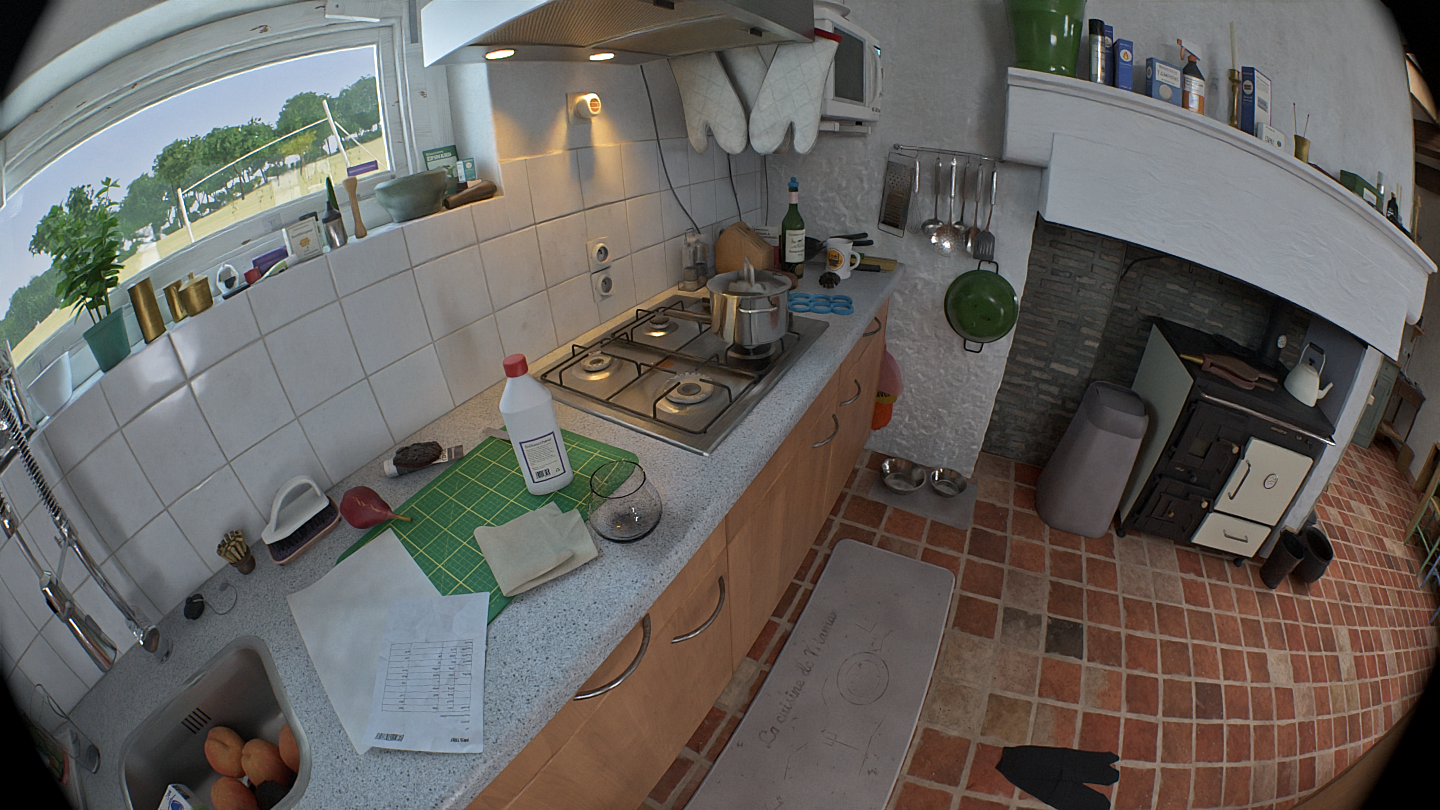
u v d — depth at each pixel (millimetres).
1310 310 610
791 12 699
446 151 846
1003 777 814
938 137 1352
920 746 958
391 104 725
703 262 1572
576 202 1031
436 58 587
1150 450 1324
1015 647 1165
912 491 1805
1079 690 967
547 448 625
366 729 316
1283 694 514
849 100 1156
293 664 360
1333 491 1095
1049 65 868
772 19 652
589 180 1045
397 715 344
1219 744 558
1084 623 1167
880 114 1414
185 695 246
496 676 407
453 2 511
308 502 561
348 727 314
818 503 1377
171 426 372
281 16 411
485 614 472
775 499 977
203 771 219
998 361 1597
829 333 1106
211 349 426
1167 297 1435
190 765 202
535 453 618
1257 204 659
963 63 1173
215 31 307
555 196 972
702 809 866
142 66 200
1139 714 812
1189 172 783
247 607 410
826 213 1712
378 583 493
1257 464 927
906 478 1914
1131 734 768
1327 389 701
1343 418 651
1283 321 947
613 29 661
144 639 227
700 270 1427
